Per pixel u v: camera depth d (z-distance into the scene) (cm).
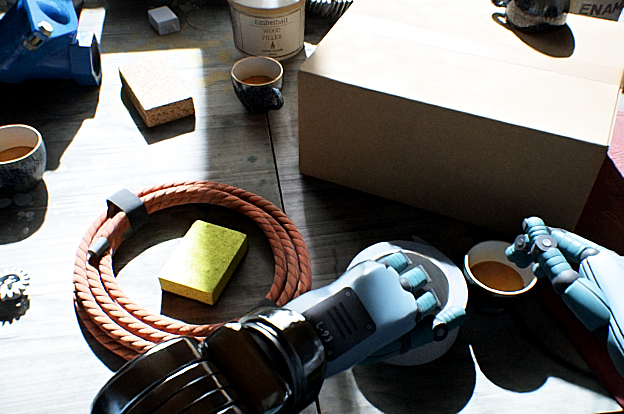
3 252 66.5
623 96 87.4
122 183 74.0
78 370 57.2
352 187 73.4
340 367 40.0
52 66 83.7
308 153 72.6
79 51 83.1
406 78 64.6
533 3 68.6
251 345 36.6
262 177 75.1
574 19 72.7
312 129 70.0
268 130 81.4
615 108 61.3
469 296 60.1
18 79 84.5
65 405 54.9
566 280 43.2
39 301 62.3
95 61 88.6
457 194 67.8
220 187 70.2
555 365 58.3
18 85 86.9
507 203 65.9
